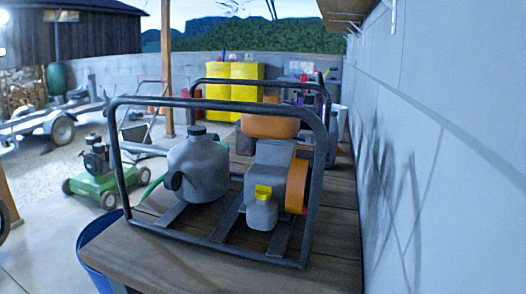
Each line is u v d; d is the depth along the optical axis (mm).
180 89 5342
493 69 153
